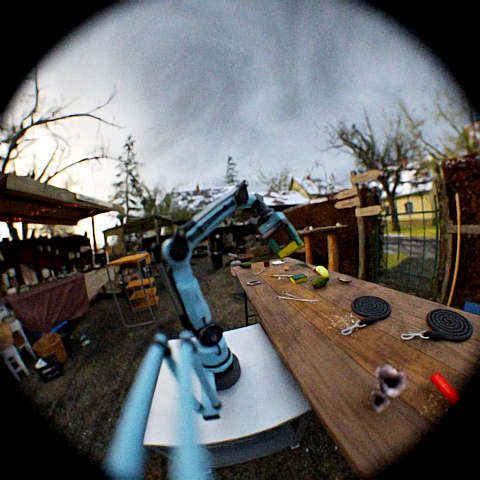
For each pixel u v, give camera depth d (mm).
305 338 395
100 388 484
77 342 884
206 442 137
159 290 3036
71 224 2132
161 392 274
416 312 268
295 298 692
